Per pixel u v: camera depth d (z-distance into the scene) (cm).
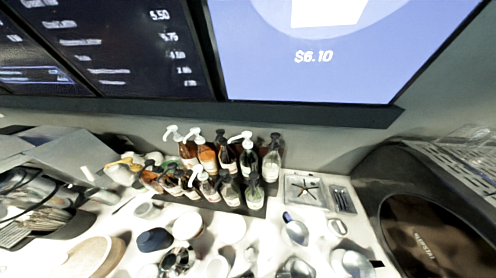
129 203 66.9
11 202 48.8
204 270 40.2
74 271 38.9
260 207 58.1
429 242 33.3
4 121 102.0
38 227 46.1
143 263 47.6
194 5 34.1
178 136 52.1
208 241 52.6
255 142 69.7
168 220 59.6
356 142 58.1
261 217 58.6
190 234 47.0
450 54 32.7
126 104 51.8
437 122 45.6
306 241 45.7
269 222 57.8
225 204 64.1
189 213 53.1
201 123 66.1
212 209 62.2
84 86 49.8
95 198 58.9
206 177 48.7
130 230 56.6
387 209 46.0
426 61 27.6
